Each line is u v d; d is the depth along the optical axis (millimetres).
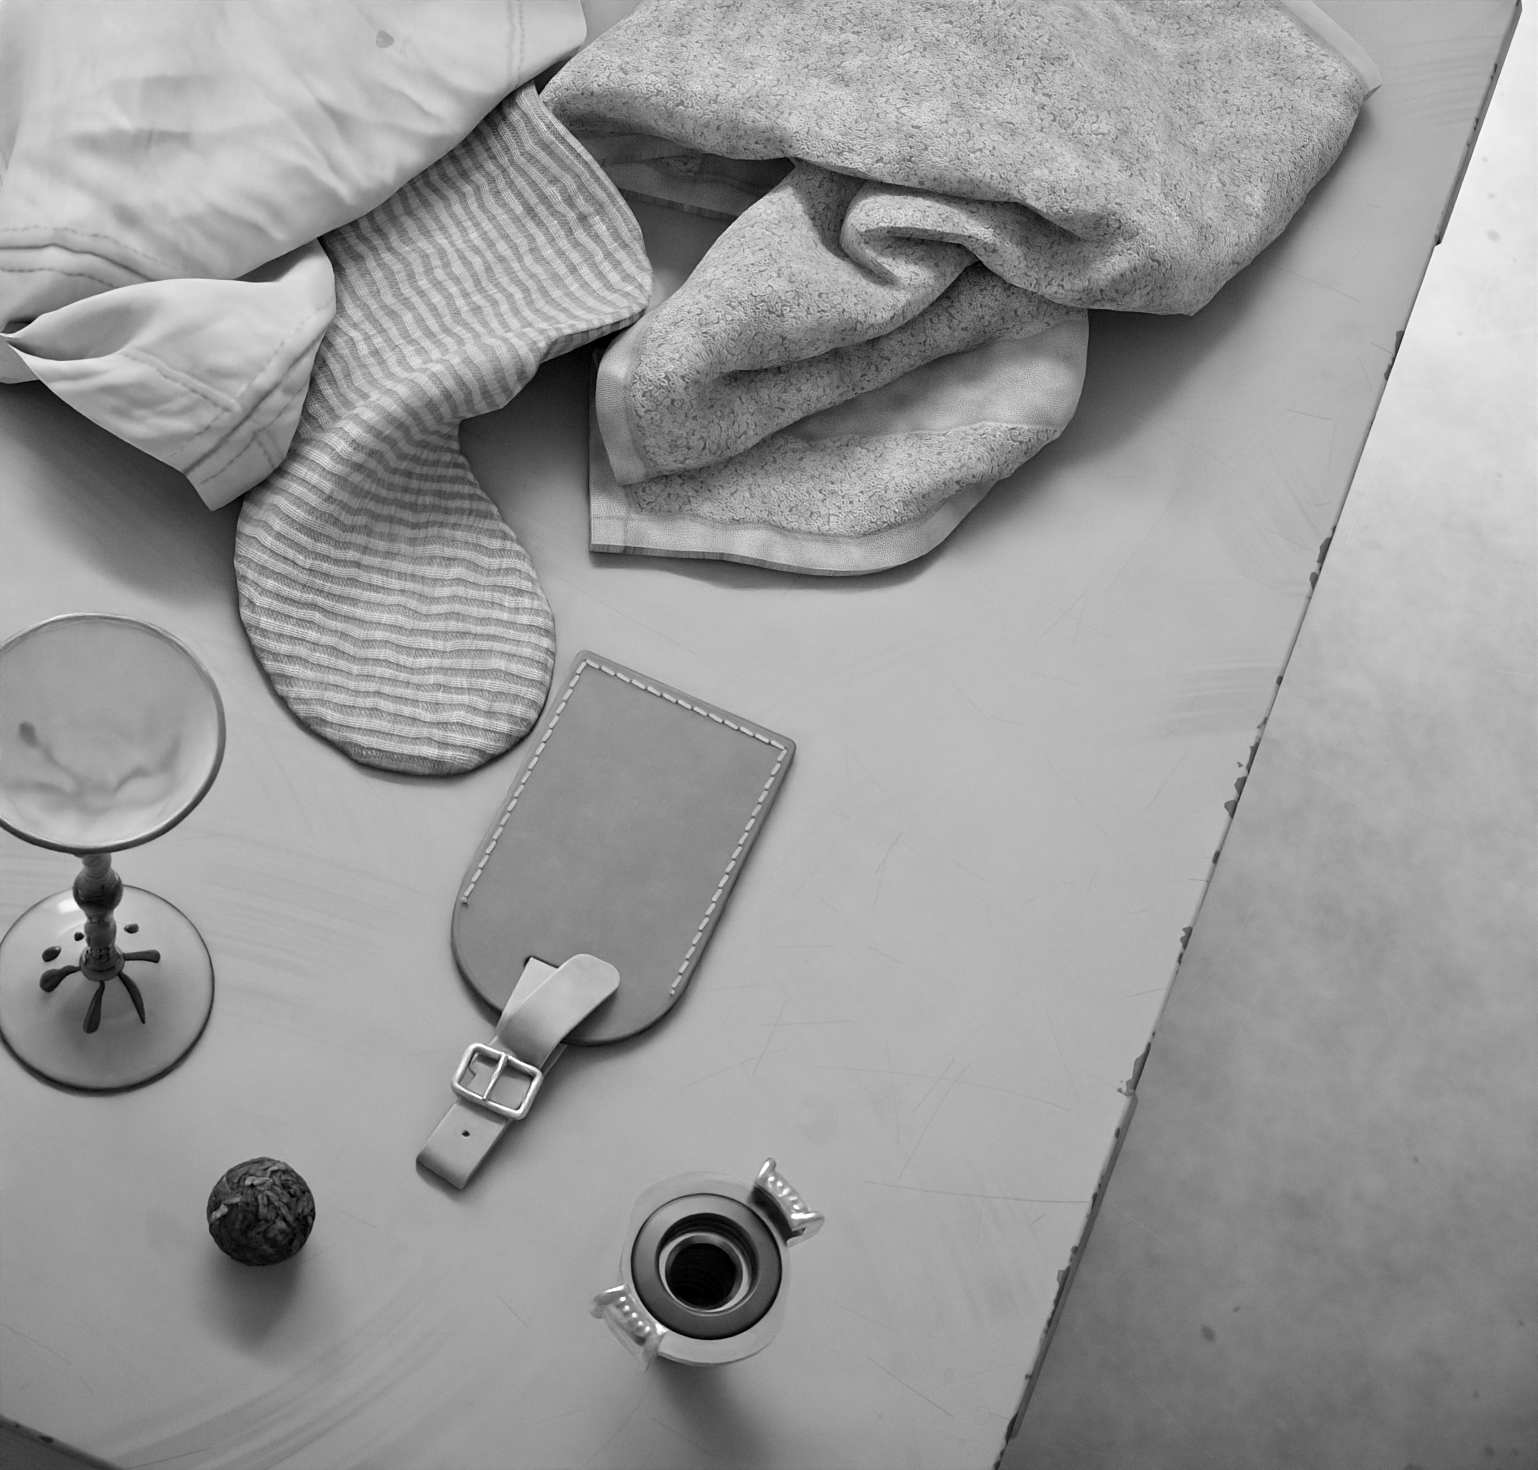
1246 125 1046
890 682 969
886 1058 919
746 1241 846
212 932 911
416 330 996
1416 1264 1840
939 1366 883
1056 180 988
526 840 930
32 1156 878
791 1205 843
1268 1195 1848
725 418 980
